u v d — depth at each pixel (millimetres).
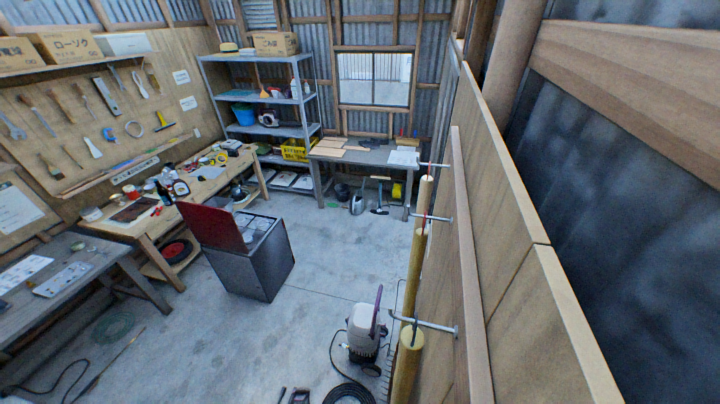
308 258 2673
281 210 3344
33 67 1526
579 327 117
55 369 1877
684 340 152
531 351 145
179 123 2669
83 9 1926
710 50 128
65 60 1651
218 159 2724
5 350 1769
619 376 192
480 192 313
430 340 588
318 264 2605
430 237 1014
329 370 1827
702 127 126
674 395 154
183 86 2688
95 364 1897
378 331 1644
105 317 2197
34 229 1770
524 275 166
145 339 2037
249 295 2258
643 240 191
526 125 444
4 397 1521
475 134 396
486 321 227
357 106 3050
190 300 2309
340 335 2024
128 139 2230
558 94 345
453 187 426
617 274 210
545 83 363
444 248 568
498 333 196
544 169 345
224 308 2237
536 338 141
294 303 2259
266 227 2129
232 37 3022
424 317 810
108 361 1912
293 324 2106
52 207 1843
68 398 1730
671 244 159
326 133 3432
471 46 722
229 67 3164
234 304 2266
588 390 99
